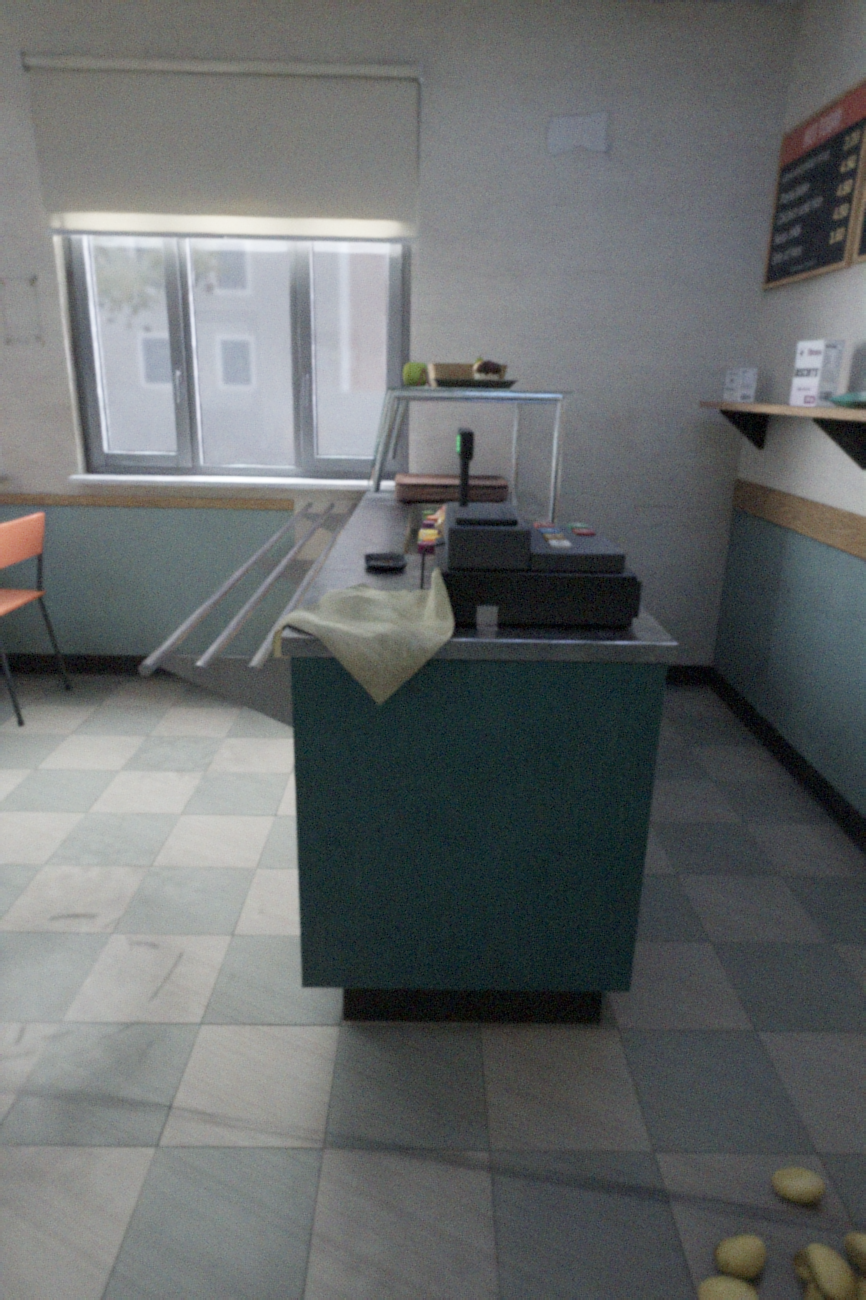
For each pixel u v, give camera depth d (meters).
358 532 2.577
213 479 3.600
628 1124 1.584
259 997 1.888
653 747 1.588
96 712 3.473
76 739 3.209
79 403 3.615
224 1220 1.385
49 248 3.354
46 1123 1.558
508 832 1.644
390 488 3.592
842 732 2.686
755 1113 1.614
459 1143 1.536
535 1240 1.365
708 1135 1.564
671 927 2.168
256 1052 1.734
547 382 3.527
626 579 1.580
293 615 1.587
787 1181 1.430
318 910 1.697
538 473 3.645
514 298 3.424
